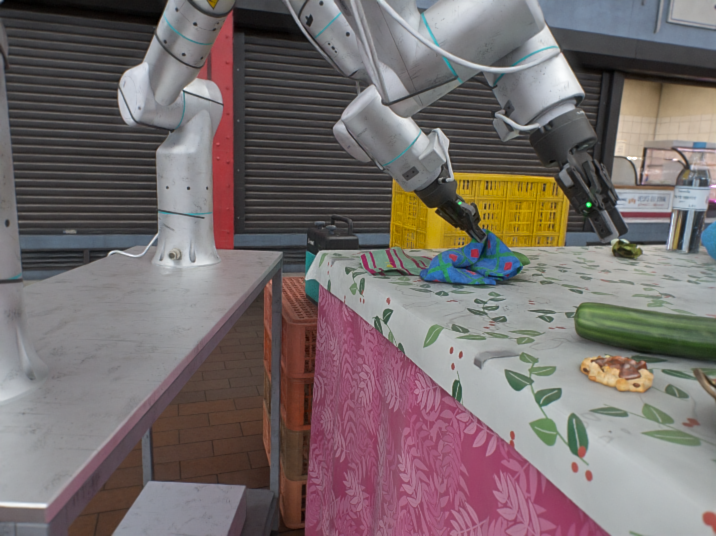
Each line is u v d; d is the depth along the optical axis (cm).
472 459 68.2
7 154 54.6
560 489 50.9
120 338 74.8
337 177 509.1
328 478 133.2
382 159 99.8
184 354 69.8
